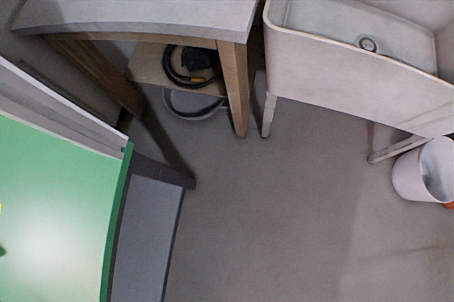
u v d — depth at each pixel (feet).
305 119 4.252
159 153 4.180
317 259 3.954
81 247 1.526
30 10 1.416
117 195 1.616
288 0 2.561
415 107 1.863
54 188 1.579
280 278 3.916
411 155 3.536
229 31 1.354
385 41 2.515
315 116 4.259
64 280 1.489
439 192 3.637
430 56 2.503
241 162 4.159
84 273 1.501
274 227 4.025
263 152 4.180
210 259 3.958
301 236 4.005
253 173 4.136
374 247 3.970
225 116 4.259
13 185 1.580
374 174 4.131
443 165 3.676
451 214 4.025
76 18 1.375
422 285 3.855
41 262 1.502
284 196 4.088
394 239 3.983
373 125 4.243
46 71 2.251
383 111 2.163
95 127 1.224
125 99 3.570
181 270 3.930
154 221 3.278
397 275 3.895
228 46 1.692
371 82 1.721
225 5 1.361
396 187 4.013
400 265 3.919
